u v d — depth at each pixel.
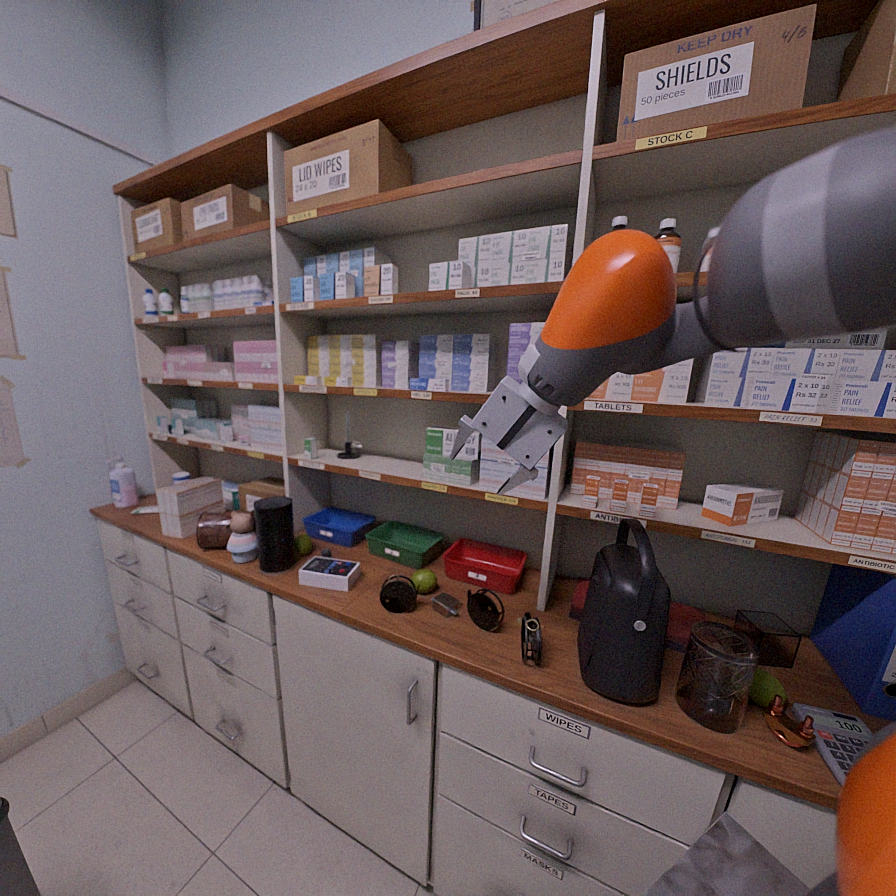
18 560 1.230
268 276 1.325
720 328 0.316
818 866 0.502
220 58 1.284
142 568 1.289
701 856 0.471
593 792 0.646
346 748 0.946
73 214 1.246
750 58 0.551
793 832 0.510
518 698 0.680
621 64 0.720
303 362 1.181
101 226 1.323
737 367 0.692
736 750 0.537
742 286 0.267
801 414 0.595
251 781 1.234
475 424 0.536
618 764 0.614
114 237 1.364
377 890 0.972
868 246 0.207
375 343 1.059
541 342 0.453
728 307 0.286
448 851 0.848
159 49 1.394
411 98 0.841
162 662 1.366
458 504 1.145
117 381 1.438
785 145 0.589
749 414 0.626
